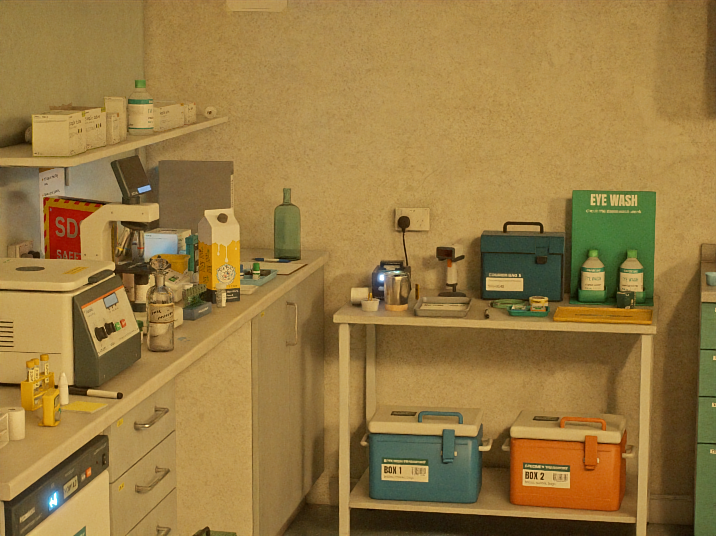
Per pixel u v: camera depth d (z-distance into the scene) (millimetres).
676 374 6010
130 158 4701
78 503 3698
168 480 4374
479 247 6066
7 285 4017
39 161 4618
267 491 5427
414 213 6055
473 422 5721
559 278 5836
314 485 6303
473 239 6066
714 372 5405
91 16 5625
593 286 5816
